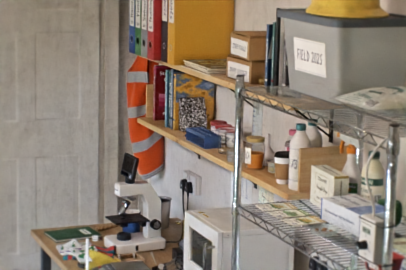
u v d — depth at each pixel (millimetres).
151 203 4771
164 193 5531
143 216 4792
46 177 6401
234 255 3576
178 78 4782
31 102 6286
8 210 6342
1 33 6152
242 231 3998
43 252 5031
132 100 5386
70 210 6496
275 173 3877
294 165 3768
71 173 6459
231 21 4642
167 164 5473
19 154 6309
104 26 6427
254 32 4203
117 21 6451
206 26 4603
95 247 4685
